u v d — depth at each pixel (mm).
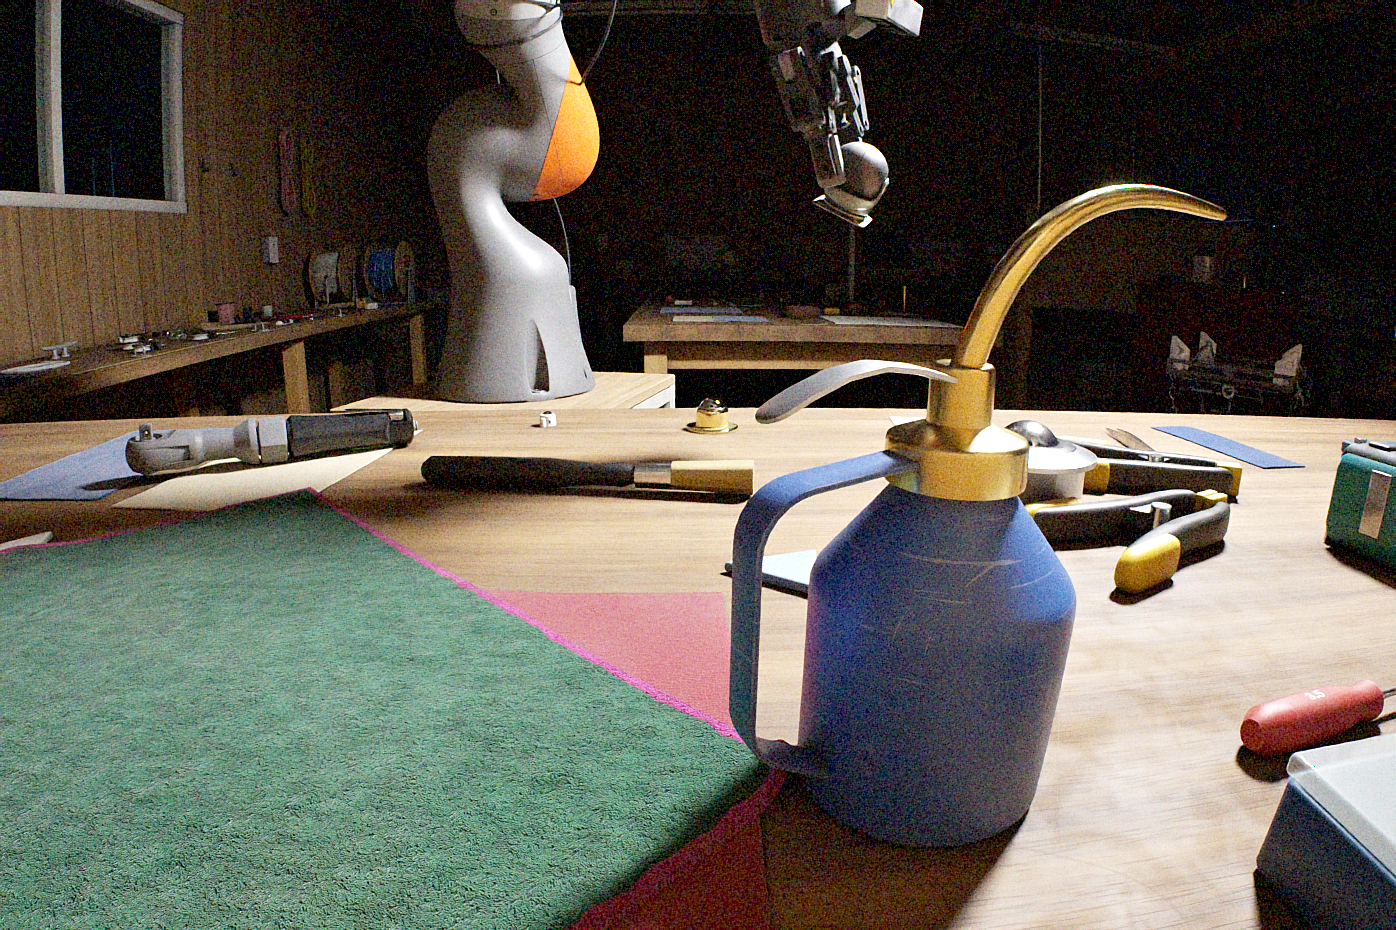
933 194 5391
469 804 208
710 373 5758
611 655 305
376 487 539
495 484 532
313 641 301
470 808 207
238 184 2895
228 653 286
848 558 201
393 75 4577
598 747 238
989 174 5343
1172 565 358
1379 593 328
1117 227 3342
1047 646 179
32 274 1781
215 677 267
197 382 2695
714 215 5443
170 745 222
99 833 176
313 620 320
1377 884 124
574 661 292
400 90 4731
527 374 1021
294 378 2442
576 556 413
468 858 186
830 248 5428
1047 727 193
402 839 192
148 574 357
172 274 2488
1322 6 2779
